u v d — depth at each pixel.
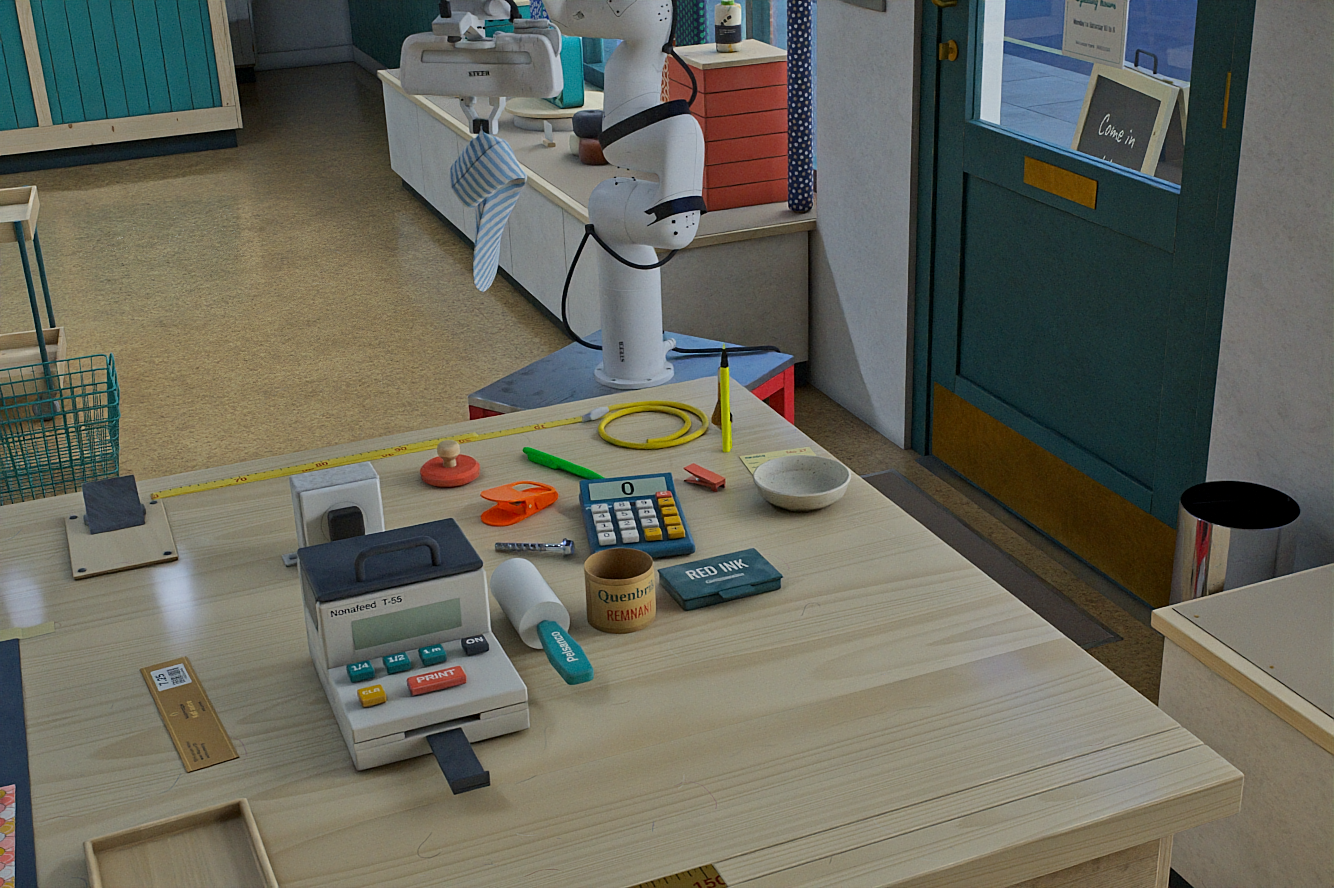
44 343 4.536
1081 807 1.310
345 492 1.725
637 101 2.359
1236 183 2.922
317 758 1.414
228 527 1.848
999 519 3.850
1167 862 1.415
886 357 4.244
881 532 1.776
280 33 9.785
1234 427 3.017
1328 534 2.837
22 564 1.781
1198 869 2.463
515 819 1.323
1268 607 2.425
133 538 1.817
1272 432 2.923
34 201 4.645
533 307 5.447
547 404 2.447
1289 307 2.825
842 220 4.336
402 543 1.457
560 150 5.361
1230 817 2.367
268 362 5.044
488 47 1.938
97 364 5.085
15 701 1.513
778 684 1.497
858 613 1.613
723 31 4.524
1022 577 3.578
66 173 7.504
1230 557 2.736
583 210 4.662
